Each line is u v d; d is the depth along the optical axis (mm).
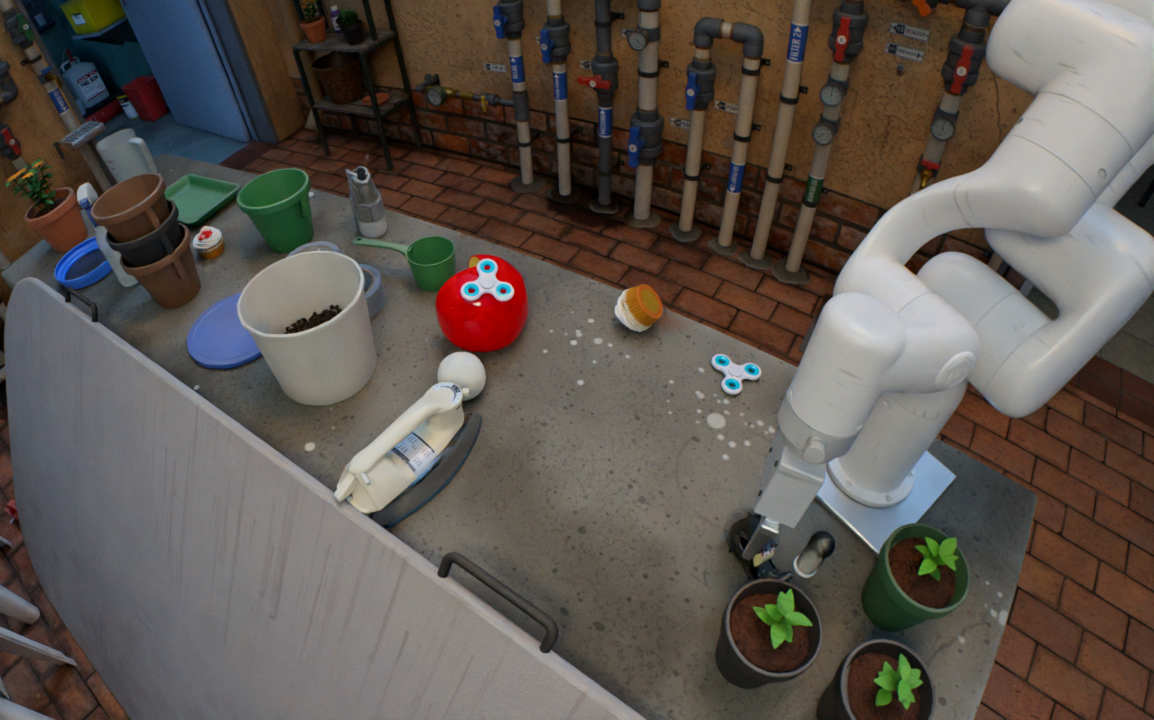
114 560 1384
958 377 347
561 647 649
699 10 1469
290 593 891
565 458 785
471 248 1087
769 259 1822
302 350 865
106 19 3663
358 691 824
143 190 1152
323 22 2506
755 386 744
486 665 645
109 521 1351
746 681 522
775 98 1481
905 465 534
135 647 1423
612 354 855
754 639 504
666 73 1717
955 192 321
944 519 545
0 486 2364
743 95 1476
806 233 1616
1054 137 243
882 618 505
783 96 1380
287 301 1002
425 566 689
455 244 1107
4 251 2708
